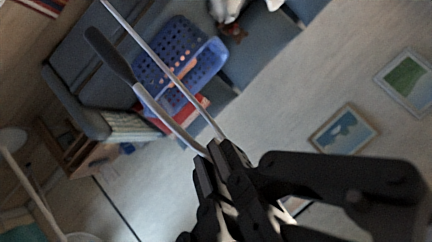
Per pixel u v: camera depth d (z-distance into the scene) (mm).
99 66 1428
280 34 1783
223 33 1726
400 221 76
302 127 1983
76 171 1784
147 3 1325
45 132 1840
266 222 93
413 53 1777
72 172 1786
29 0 1247
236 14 1529
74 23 1508
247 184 116
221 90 1902
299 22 2005
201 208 127
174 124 148
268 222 92
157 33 1395
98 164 1893
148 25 1318
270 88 2056
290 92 2013
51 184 2627
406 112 1796
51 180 2628
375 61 1855
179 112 1780
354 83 1889
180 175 2253
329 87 1936
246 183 117
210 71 1631
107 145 1800
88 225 2507
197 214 129
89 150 1830
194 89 1659
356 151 1861
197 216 128
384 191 76
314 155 100
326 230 1921
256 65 1834
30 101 1720
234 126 2130
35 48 1459
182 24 1337
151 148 2336
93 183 2501
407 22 1807
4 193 2309
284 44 1822
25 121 1824
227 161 142
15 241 1740
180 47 1320
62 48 1467
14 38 1339
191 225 2216
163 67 248
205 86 1886
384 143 1829
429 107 1745
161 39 1366
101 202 2472
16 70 1481
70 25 1500
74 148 1801
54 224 1663
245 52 1809
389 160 80
